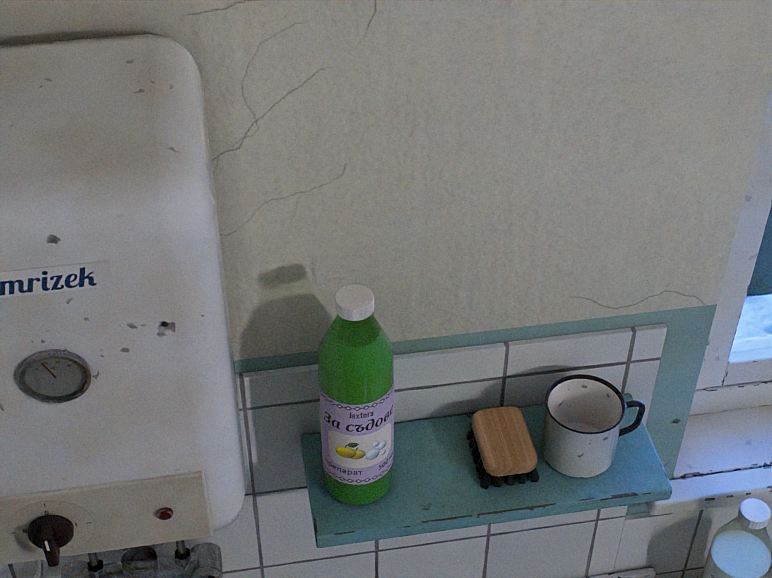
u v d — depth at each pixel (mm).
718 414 1658
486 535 1568
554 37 1091
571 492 1309
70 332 885
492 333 1333
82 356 903
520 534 1581
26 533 1021
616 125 1171
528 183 1199
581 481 1321
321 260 1218
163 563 1392
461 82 1106
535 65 1108
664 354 1407
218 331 933
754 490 1559
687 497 1548
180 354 920
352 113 1107
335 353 1156
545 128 1158
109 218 831
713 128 1195
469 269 1262
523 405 1409
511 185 1197
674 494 1551
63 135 872
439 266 1252
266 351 1289
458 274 1264
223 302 937
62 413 939
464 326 1317
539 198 1215
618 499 1310
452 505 1294
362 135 1125
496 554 1601
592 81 1131
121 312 881
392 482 1317
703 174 1233
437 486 1314
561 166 1192
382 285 1255
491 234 1235
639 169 1213
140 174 841
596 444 1286
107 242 838
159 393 944
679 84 1151
